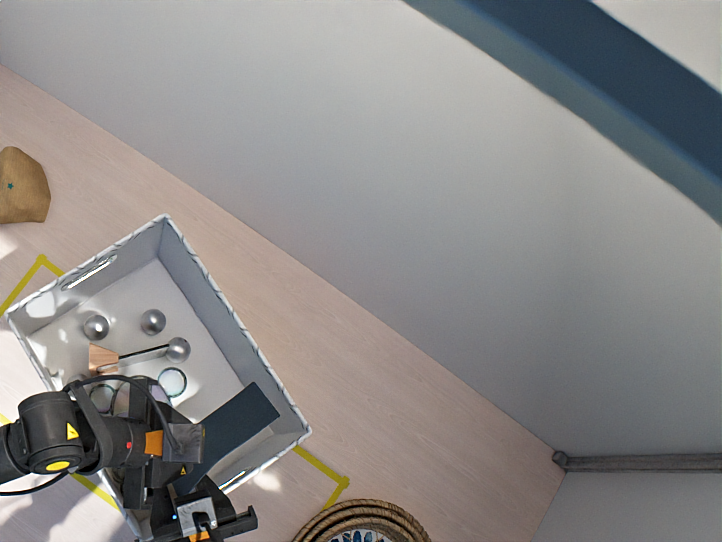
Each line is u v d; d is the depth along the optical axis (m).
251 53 0.745
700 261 0.456
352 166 0.781
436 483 0.971
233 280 1.133
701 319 0.500
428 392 1.022
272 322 1.101
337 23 0.602
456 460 0.977
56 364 1.121
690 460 0.657
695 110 0.157
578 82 0.167
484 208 0.649
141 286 1.145
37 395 0.664
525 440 0.966
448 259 0.779
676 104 0.158
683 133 0.155
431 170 0.671
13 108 1.294
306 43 0.660
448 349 0.969
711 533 0.569
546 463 0.946
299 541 0.947
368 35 0.583
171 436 0.630
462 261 0.758
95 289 1.125
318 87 0.707
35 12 1.037
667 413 0.643
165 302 1.131
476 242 0.706
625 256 0.529
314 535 0.940
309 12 0.618
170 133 1.075
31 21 1.075
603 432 0.791
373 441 1.012
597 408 0.759
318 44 0.648
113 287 1.151
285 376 1.069
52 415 0.649
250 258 1.141
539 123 0.501
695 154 0.153
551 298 0.670
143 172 1.218
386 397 1.031
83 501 1.049
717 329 0.491
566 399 0.805
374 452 1.005
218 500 0.765
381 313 1.050
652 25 0.352
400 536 0.926
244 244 1.151
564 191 0.536
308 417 1.042
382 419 1.021
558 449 0.938
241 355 0.984
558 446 0.930
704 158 0.152
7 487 1.072
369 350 1.061
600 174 0.485
